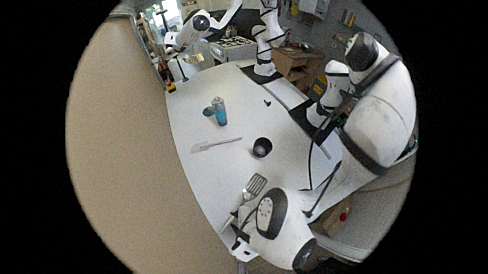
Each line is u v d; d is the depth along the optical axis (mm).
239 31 1258
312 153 522
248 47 1100
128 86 242
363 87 77
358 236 217
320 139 535
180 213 244
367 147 69
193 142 547
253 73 815
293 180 458
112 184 88
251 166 494
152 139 323
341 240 327
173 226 177
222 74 847
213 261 172
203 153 520
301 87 1776
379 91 54
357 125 85
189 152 519
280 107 672
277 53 1061
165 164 336
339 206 570
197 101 690
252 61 979
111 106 144
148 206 150
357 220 363
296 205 157
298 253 81
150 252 64
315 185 438
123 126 183
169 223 173
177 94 733
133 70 290
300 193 196
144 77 407
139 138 244
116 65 163
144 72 418
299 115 613
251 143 550
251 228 196
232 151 528
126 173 139
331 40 939
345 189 131
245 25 1084
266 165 496
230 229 351
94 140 76
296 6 637
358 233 242
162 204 199
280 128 596
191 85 781
